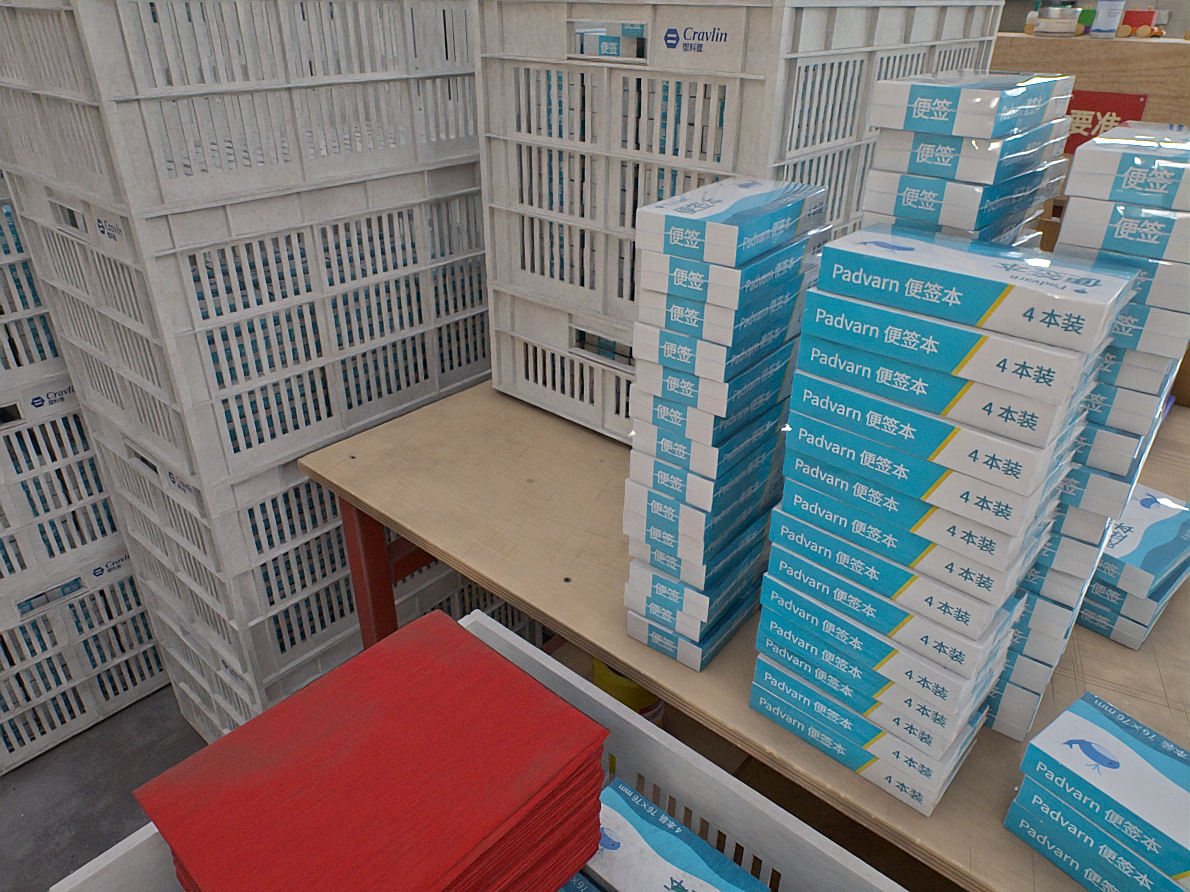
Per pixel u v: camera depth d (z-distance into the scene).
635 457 0.669
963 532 0.496
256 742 0.585
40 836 1.399
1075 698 0.699
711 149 0.837
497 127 1.024
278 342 1.100
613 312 1.008
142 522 1.335
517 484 0.992
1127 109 2.117
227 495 1.083
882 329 0.483
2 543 1.425
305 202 1.030
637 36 0.872
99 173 0.917
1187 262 0.468
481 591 1.561
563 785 0.570
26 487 1.425
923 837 0.582
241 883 0.493
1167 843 0.492
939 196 0.535
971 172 0.523
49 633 1.537
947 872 0.572
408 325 1.218
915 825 0.590
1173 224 0.465
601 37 0.936
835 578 0.573
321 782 0.556
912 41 0.965
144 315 0.986
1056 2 5.871
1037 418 0.443
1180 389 1.194
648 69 0.841
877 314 0.482
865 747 0.612
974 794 0.614
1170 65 2.031
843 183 0.954
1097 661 0.738
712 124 0.825
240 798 0.545
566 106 0.940
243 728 0.596
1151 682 0.716
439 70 1.115
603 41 0.936
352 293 1.126
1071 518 0.563
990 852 0.572
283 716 0.606
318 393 1.138
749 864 0.682
